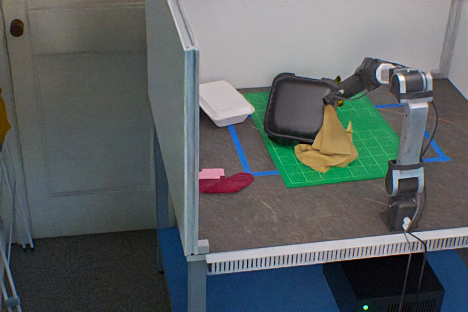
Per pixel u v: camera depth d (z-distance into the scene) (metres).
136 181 3.362
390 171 2.193
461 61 2.930
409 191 2.206
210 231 2.217
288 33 2.852
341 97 2.447
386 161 2.540
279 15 2.807
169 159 2.317
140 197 3.397
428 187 2.430
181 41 1.844
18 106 3.068
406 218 2.219
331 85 2.586
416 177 2.204
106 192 3.356
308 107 2.553
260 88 2.938
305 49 2.899
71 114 3.139
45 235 3.415
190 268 2.166
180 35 1.872
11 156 3.163
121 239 3.448
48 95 3.078
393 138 2.661
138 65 3.077
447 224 2.277
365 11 2.864
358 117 2.772
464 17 2.880
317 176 2.457
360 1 2.839
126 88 3.121
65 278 3.228
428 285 2.643
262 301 2.807
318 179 2.443
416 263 2.736
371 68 2.305
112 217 3.427
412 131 2.110
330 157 2.502
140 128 3.228
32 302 3.107
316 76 2.969
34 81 3.025
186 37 1.863
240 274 2.924
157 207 3.080
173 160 2.212
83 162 3.266
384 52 2.971
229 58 2.859
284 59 2.905
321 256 2.181
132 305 3.109
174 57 1.997
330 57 2.938
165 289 3.191
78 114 3.145
